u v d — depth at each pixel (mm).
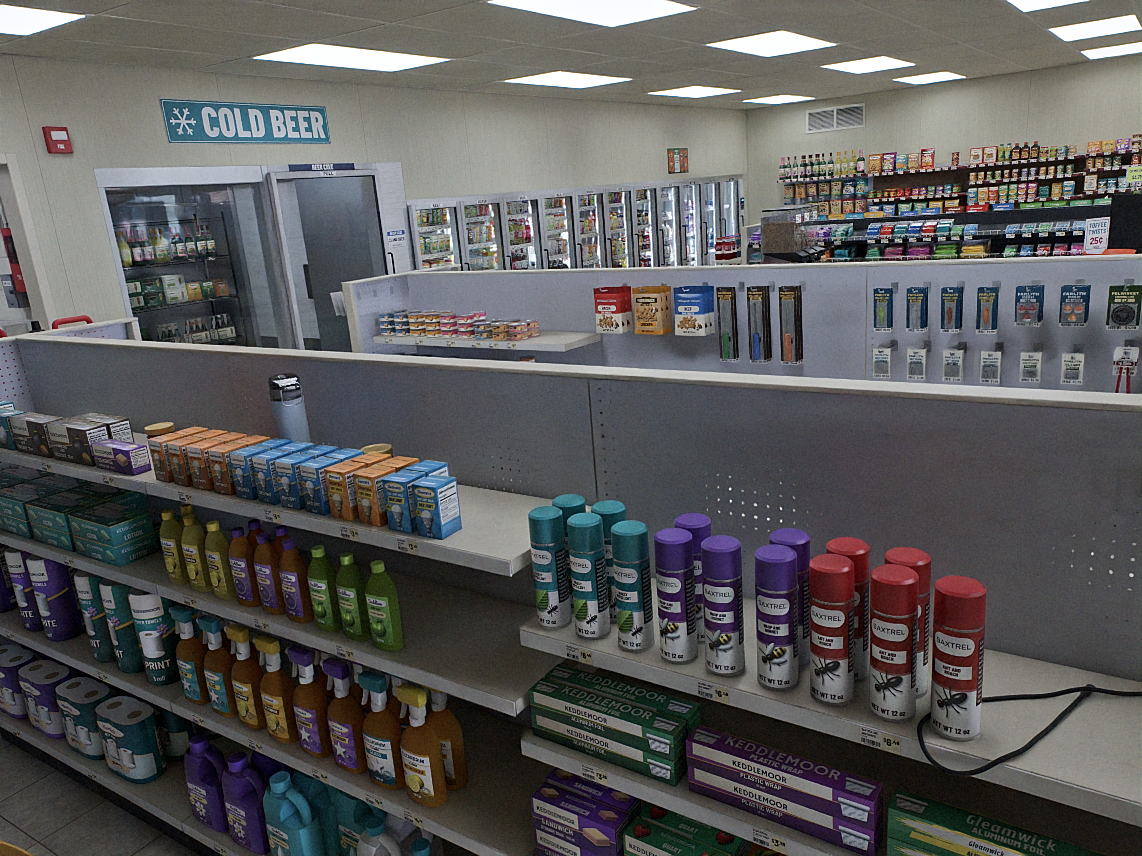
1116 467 1274
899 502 1466
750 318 3443
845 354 3434
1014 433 1338
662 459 1712
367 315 4552
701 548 1395
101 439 2478
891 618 1233
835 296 3396
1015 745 1210
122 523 2463
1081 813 1382
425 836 2082
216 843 2372
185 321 8699
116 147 5200
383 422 2148
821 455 1522
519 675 1740
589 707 1579
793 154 12268
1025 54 8754
